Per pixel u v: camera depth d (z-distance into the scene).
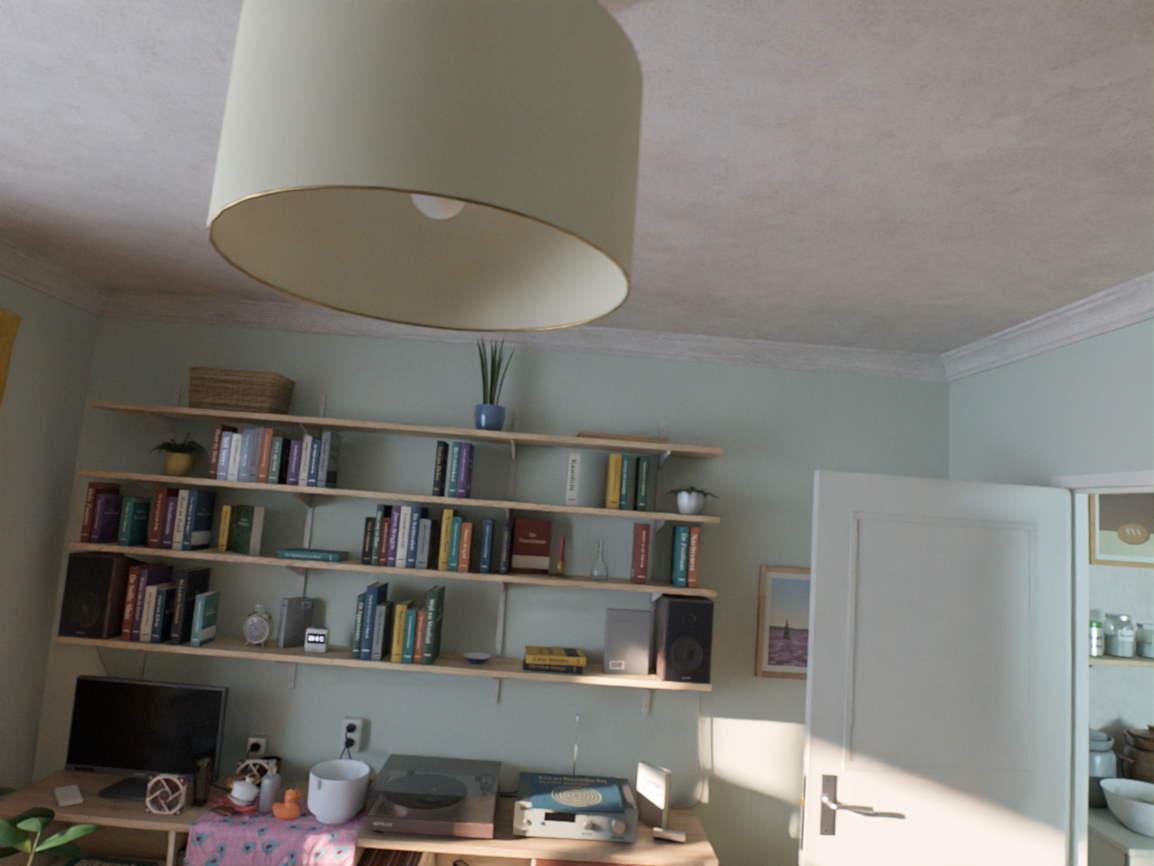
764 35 1.040
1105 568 2.836
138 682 2.444
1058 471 2.227
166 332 2.835
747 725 2.720
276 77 0.546
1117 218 1.524
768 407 2.873
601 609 2.756
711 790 2.687
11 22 1.118
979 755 2.066
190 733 2.428
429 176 0.514
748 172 1.462
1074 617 2.163
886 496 2.151
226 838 2.194
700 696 2.702
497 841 2.272
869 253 1.842
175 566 2.725
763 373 2.890
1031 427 2.374
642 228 1.795
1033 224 1.591
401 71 0.521
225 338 2.839
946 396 2.902
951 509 2.152
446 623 2.732
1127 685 2.782
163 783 2.273
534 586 2.759
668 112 1.265
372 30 0.526
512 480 2.794
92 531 2.524
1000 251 1.758
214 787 2.499
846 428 2.873
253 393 2.596
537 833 2.307
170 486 2.762
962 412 2.798
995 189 1.445
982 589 2.126
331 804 2.276
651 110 1.262
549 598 2.755
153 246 2.195
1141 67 1.031
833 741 2.059
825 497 2.145
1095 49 1.003
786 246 1.840
